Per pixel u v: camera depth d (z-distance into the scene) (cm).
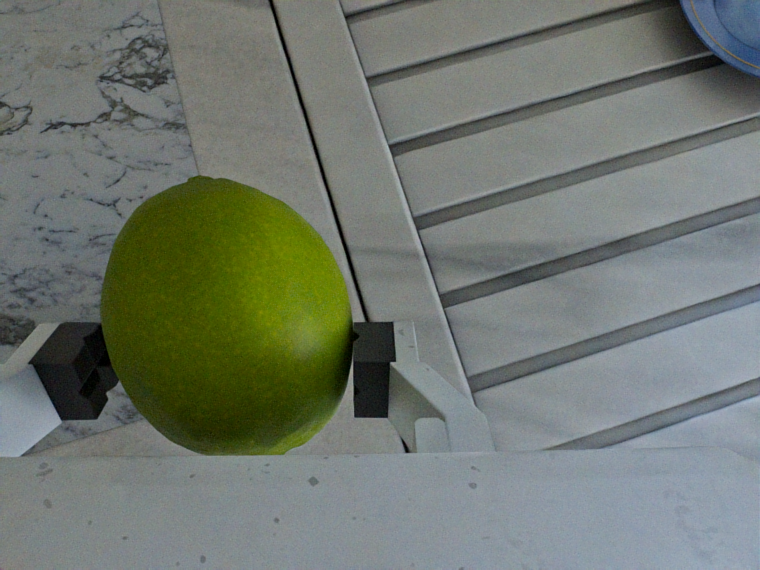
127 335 9.6
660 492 7.1
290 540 6.4
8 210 26.8
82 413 11.3
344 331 11.4
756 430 24.6
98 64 28.5
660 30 29.2
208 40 28.8
